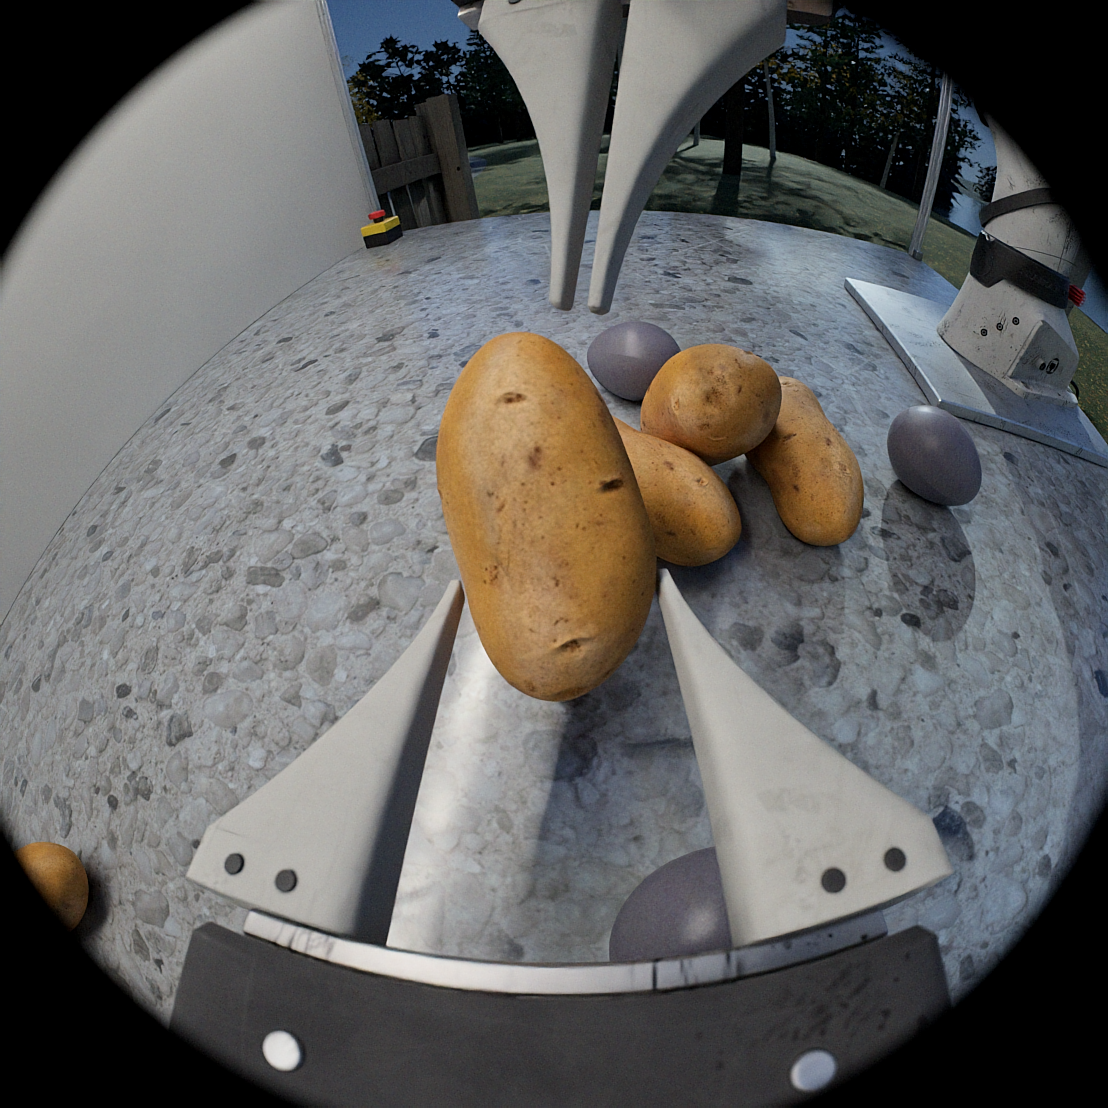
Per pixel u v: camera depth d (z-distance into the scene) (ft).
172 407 1.523
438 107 3.443
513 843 0.496
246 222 1.726
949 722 0.482
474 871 0.475
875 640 0.594
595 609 0.361
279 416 1.228
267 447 1.126
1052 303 0.672
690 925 0.285
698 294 1.427
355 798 0.221
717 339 1.197
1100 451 0.713
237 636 0.736
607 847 0.482
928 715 0.499
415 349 1.352
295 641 0.718
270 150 1.642
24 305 0.742
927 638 0.574
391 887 0.205
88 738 0.594
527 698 0.623
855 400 0.973
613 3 0.190
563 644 0.362
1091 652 0.449
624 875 0.456
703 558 0.647
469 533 0.381
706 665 0.304
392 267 2.138
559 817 0.513
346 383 1.279
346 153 2.232
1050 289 0.644
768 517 0.772
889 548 0.693
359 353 1.411
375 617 0.734
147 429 1.450
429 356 1.302
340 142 2.130
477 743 0.587
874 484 0.792
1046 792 0.349
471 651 0.678
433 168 4.003
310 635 0.724
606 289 0.307
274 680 0.672
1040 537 0.637
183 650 0.725
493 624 0.384
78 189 0.743
